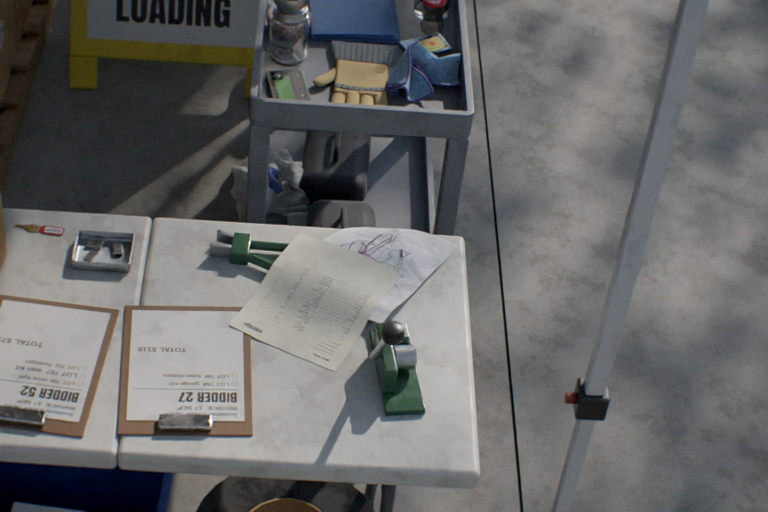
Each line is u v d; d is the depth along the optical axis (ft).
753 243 13.908
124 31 14.459
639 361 12.647
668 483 11.686
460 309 9.404
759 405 12.386
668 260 13.624
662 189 14.372
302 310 9.245
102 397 8.607
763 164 14.813
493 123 14.892
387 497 9.354
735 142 15.037
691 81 15.754
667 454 11.907
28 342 8.842
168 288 9.310
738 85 15.786
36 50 14.762
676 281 13.425
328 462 8.411
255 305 9.253
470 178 14.230
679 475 11.755
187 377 8.758
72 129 14.251
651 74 15.777
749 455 11.968
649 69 15.842
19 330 8.906
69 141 14.115
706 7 6.103
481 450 11.778
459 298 9.476
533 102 15.211
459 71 10.924
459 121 10.368
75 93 14.666
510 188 14.174
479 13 16.326
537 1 16.615
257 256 9.481
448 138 10.470
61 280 9.275
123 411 8.527
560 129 14.920
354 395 8.798
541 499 11.466
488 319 12.861
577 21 16.392
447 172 10.672
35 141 14.072
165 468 8.386
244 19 14.450
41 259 9.396
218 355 8.909
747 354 12.819
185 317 9.114
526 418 12.066
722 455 11.946
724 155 14.860
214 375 8.789
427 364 9.033
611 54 15.981
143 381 8.703
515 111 15.071
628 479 11.683
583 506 11.448
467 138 10.507
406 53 10.664
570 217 13.943
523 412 12.111
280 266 9.430
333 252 9.568
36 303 9.091
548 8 16.530
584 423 7.780
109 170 13.856
